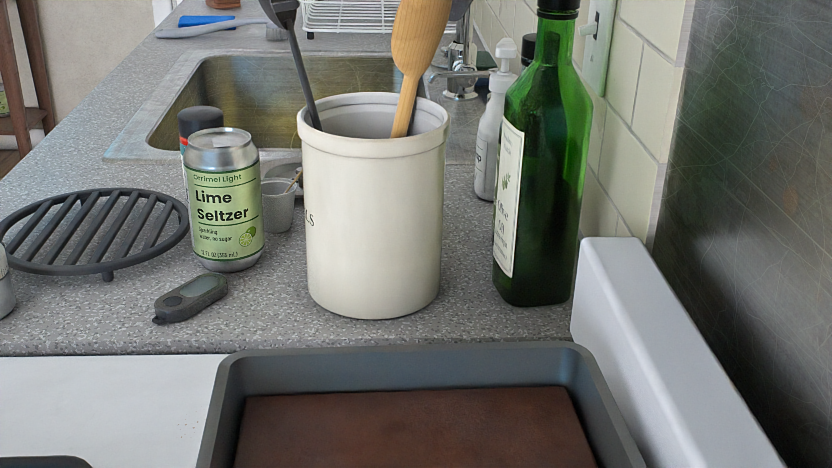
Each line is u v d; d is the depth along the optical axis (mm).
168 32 1528
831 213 395
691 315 565
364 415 490
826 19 400
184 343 665
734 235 499
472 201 916
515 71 1224
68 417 589
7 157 3402
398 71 1463
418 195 657
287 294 730
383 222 654
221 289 717
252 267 772
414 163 642
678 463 414
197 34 1532
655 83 624
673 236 598
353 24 1581
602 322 548
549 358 520
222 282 723
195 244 754
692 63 563
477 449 466
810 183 414
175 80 1292
